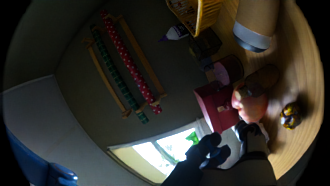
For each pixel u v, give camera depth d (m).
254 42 0.071
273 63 0.081
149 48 0.508
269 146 0.120
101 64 0.558
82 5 0.278
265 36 0.054
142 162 0.846
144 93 0.495
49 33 0.235
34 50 0.192
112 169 0.889
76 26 0.409
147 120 0.568
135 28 0.469
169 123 0.663
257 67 0.128
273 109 0.108
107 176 0.753
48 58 0.394
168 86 0.574
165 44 0.493
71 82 0.632
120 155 0.846
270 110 0.118
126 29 0.461
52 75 0.603
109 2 0.395
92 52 0.518
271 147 0.110
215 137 0.103
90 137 0.857
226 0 0.096
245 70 0.175
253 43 0.073
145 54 0.521
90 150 0.788
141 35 0.483
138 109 0.524
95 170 0.677
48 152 0.307
